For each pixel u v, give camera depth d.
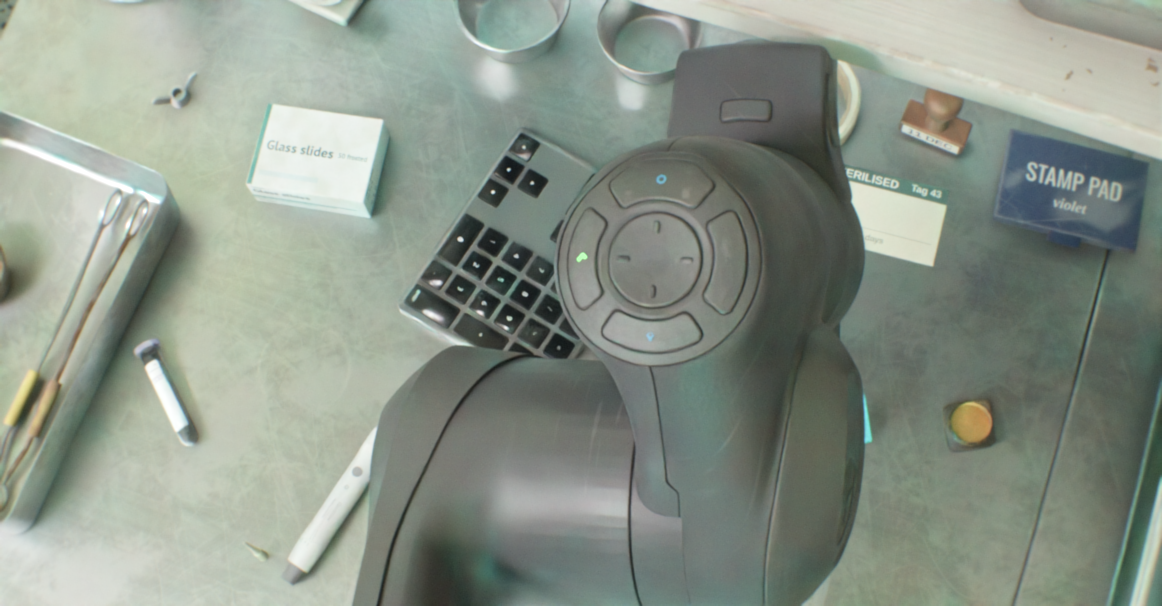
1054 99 0.704
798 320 0.592
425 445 0.622
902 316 1.104
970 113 1.144
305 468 1.100
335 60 1.187
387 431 0.634
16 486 1.107
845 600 1.051
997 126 1.140
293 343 1.126
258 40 1.197
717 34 1.174
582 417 0.613
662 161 0.569
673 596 0.607
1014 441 1.074
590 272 0.566
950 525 1.061
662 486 0.587
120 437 1.114
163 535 1.092
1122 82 0.704
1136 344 1.088
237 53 1.195
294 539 1.086
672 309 0.556
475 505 0.613
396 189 1.154
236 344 1.128
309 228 1.150
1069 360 1.088
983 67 0.710
